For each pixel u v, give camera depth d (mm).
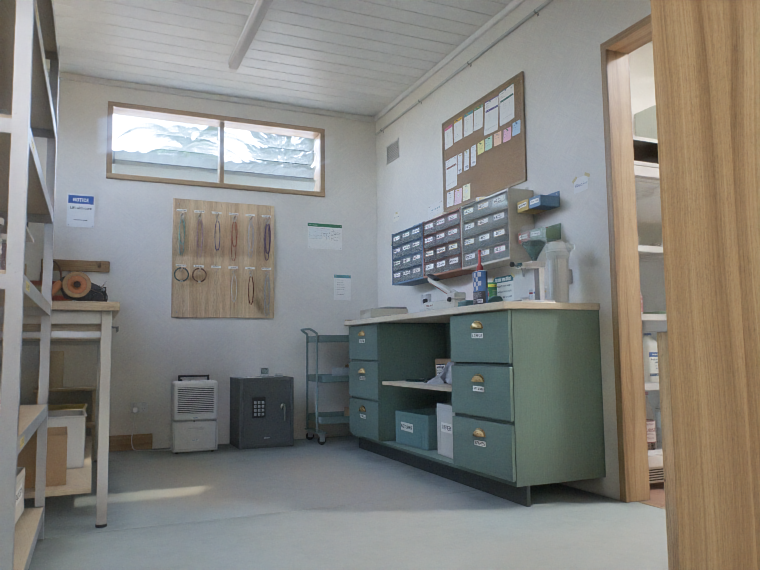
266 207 5218
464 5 3849
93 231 4712
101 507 2611
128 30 4100
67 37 4186
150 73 4736
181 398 4496
